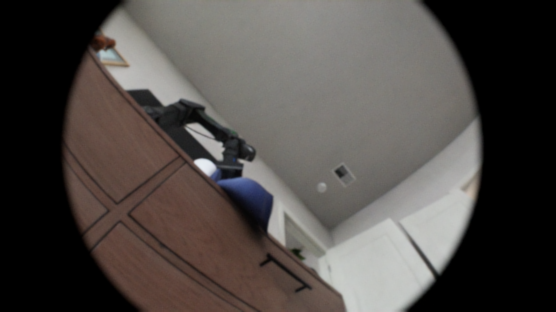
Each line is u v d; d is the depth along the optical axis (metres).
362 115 2.241
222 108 2.260
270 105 2.234
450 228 1.463
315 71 2.098
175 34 1.994
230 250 0.350
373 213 2.475
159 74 1.618
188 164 0.423
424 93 2.123
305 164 2.467
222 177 1.031
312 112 2.248
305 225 2.118
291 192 2.516
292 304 0.374
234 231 0.397
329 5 1.866
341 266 1.765
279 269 0.428
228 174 0.642
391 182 2.524
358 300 1.388
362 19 1.897
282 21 1.938
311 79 2.128
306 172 2.504
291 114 2.262
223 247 0.341
